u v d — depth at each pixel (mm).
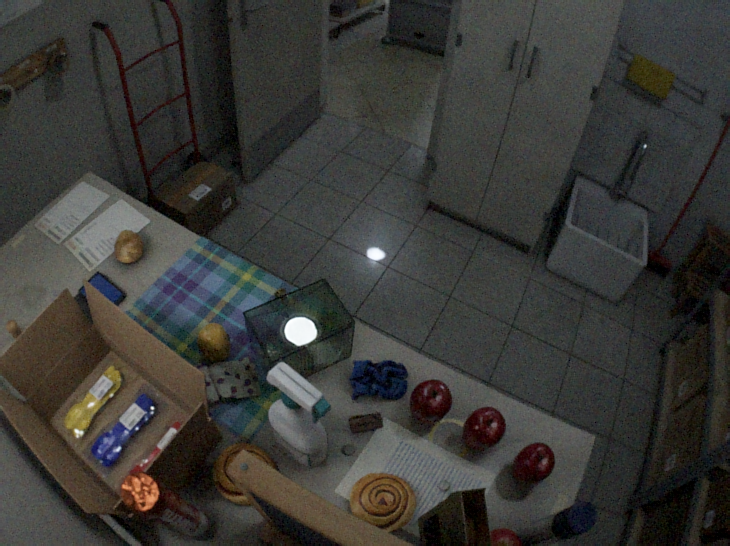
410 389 824
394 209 2471
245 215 2398
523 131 1846
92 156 1908
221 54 2395
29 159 1573
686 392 1469
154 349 652
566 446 732
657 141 1854
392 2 3700
